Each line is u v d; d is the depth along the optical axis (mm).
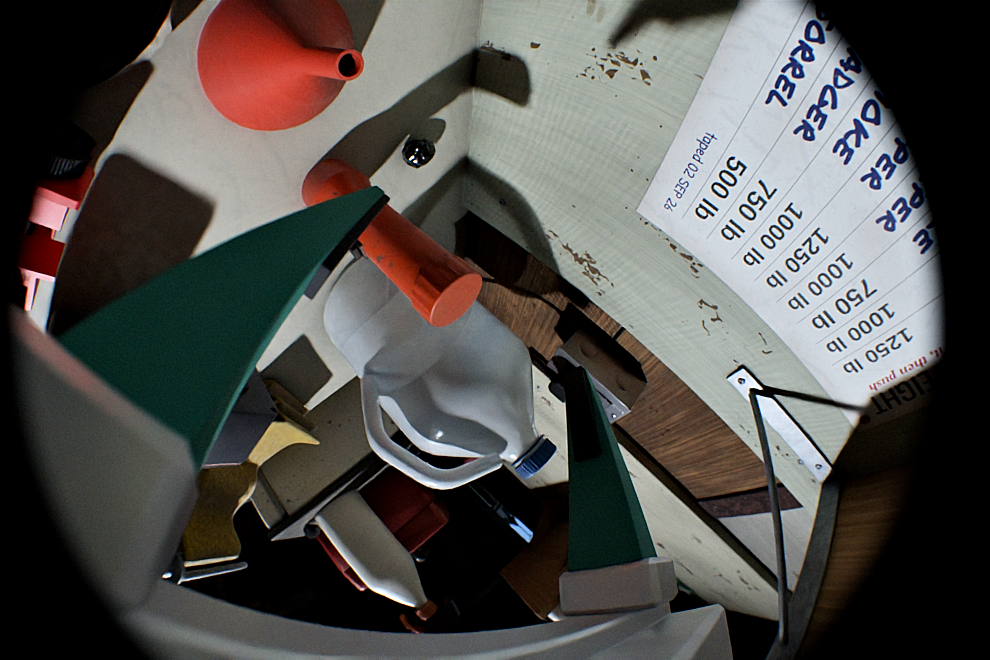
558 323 391
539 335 438
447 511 696
